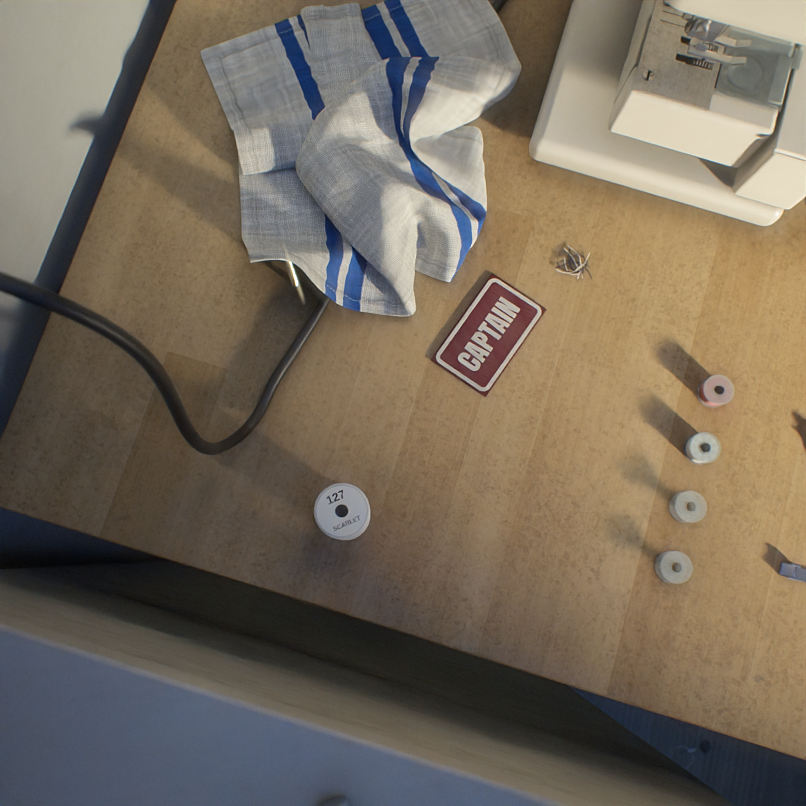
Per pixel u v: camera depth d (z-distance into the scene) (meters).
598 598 0.512
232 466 0.522
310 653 0.622
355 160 0.528
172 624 0.561
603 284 0.549
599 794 0.440
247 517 0.517
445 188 0.555
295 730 0.372
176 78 0.570
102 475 0.520
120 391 0.529
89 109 0.548
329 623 0.874
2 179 0.475
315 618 0.881
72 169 0.550
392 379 0.535
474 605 0.510
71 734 0.369
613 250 0.554
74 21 0.499
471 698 0.650
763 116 0.473
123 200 0.553
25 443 0.522
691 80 0.474
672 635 0.509
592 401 0.535
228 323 0.539
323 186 0.531
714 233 0.558
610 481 0.526
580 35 0.548
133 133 0.562
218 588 0.883
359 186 0.522
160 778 0.367
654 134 0.505
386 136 0.555
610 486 0.525
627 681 0.504
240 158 0.544
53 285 0.573
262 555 0.513
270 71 0.570
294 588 0.509
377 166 0.536
